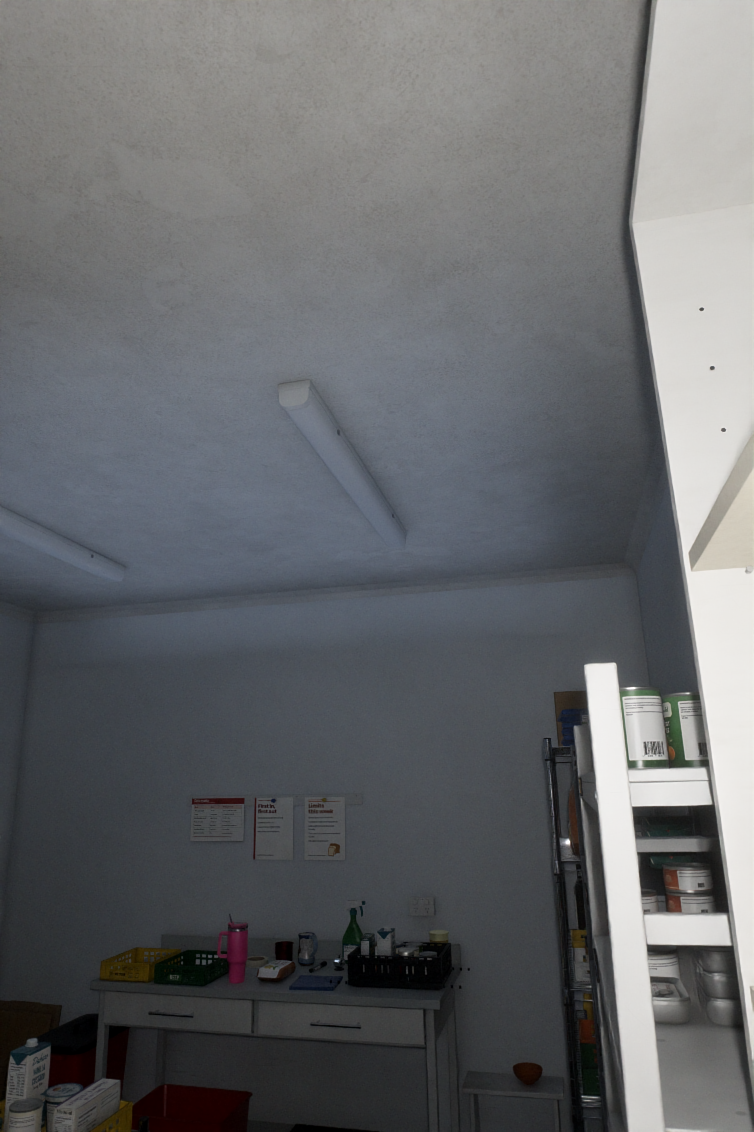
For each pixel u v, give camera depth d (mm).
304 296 1567
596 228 1385
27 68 1046
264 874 3616
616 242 1422
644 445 2301
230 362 1806
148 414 2049
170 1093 3253
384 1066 3247
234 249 1423
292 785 3706
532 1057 3116
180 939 3594
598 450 2330
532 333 1712
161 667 4072
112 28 994
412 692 3685
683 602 2368
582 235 1403
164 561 3385
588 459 2395
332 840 3574
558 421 2137
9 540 3057
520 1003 3185
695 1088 690
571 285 1547
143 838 3823
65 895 3843
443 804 3499
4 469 2378
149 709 4019
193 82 1077
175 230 1370
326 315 1632
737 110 608
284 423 2118
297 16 985
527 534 3114
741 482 445
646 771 693
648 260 720
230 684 3941
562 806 3366
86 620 4277
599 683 697
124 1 958
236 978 3001
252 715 3862
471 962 3279
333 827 3591
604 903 1410
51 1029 3541
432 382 1916
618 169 1249
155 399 1971
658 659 3051
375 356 1794
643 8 980
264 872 3619
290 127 1157
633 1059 606
